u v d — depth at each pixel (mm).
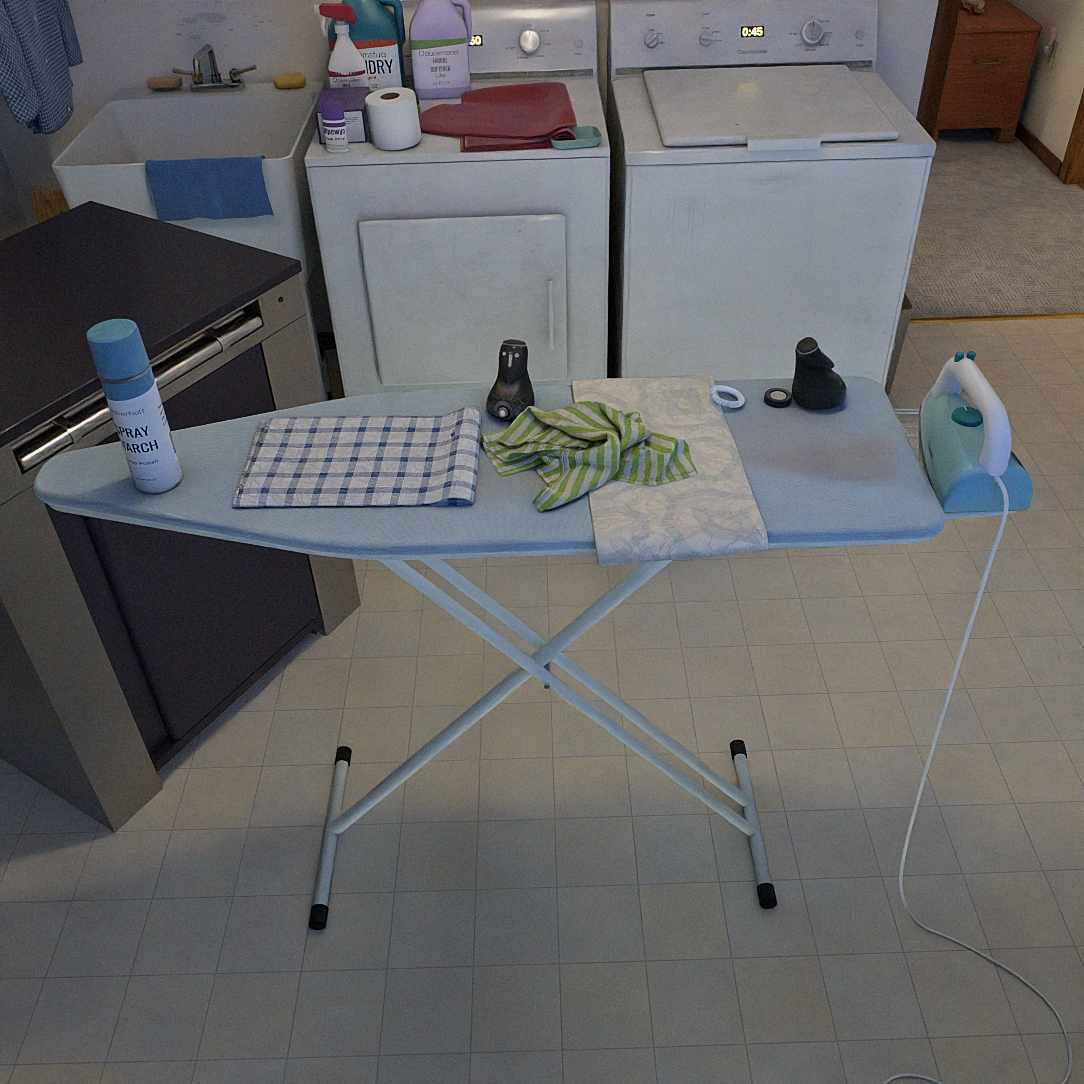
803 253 2512
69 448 1715
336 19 2450
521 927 1933
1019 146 4774
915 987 1826
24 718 2002
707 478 1453
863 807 2110
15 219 3177
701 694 2347
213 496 1455
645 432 1495
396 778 1958
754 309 2604
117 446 1554
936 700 2315
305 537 1384
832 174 2390
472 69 2736
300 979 1867
